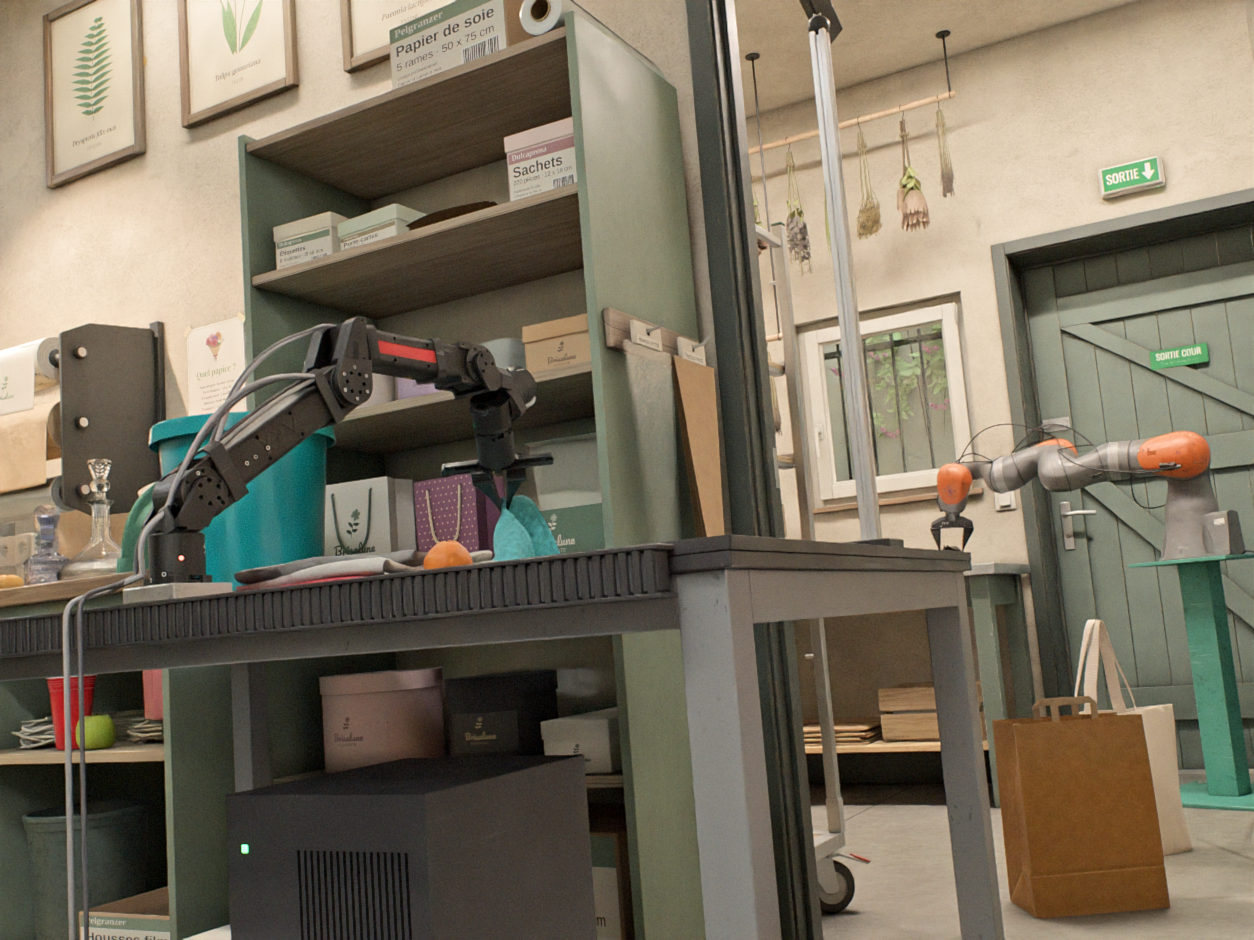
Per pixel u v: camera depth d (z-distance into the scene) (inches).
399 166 105.78
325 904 54.88
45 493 118.68
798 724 93.61
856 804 179.25
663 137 94.78
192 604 49.13
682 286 94.25
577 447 92.09
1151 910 107.45
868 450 57.19
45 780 109.93
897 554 54.87
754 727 39.69
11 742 107.59
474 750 88.02
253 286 99.00
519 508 76.11
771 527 94.85
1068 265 200.12
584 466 92.05
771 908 39.02
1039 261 199.08
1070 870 108.28
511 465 73.59
